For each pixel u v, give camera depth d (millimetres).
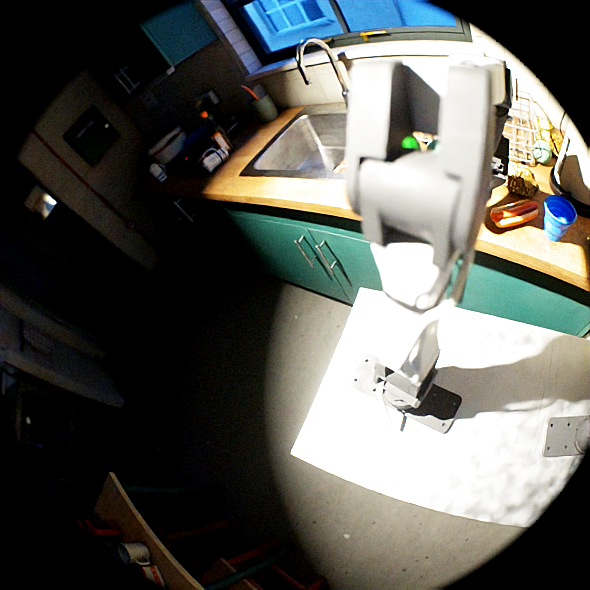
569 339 350
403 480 383
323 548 986
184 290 2251
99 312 2830
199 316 2030
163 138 1276
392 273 218
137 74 866
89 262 3852
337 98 982
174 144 1326
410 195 154
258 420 1469
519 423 340
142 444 1691
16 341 1222
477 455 350
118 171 1957
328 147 1134
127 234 2255
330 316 1603
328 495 1133
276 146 1011
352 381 496
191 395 1725
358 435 453
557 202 376
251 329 1780
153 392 1876
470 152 117
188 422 1634
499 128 274
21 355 1165
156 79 915
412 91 146
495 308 722
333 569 902
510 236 462
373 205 178
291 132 1042
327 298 1667
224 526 1202
